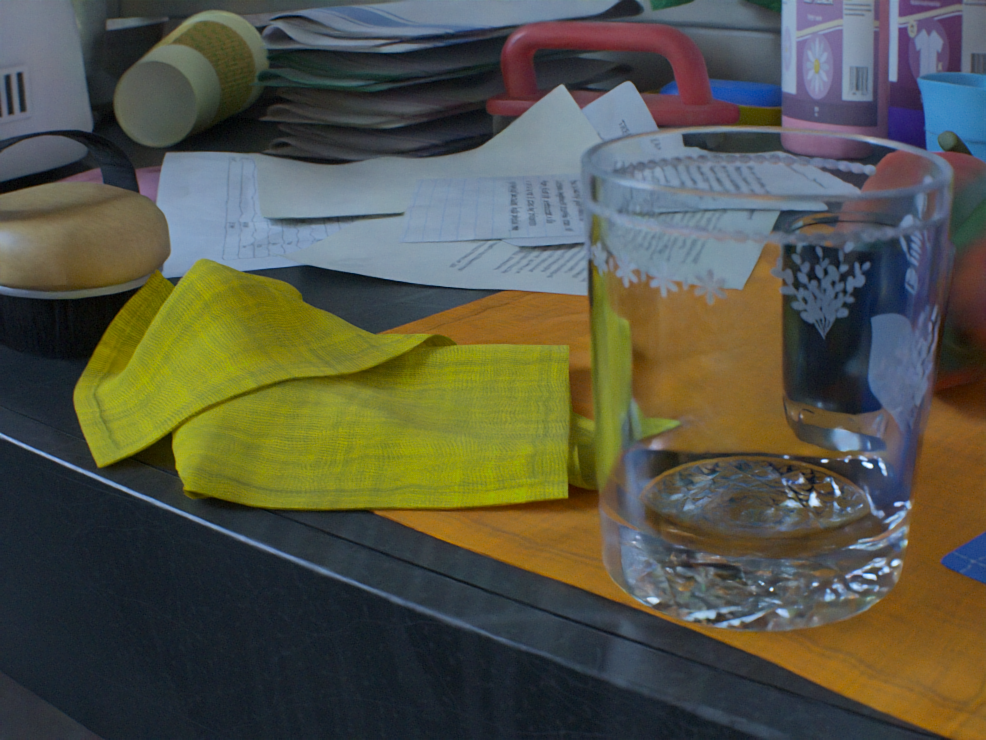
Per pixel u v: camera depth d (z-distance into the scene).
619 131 0.765
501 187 0.711
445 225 0.634
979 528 0.318
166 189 0.680
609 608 0.293
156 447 0.388
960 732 0.237
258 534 0.332
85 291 0.450
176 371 0.410
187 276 0.431
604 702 0.268
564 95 0.788
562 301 0.512
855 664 0.263
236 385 0.387
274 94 1.139
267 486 0.352
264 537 0.330
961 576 0.295
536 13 0.919
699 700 0.256
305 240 0.622
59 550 0.397
